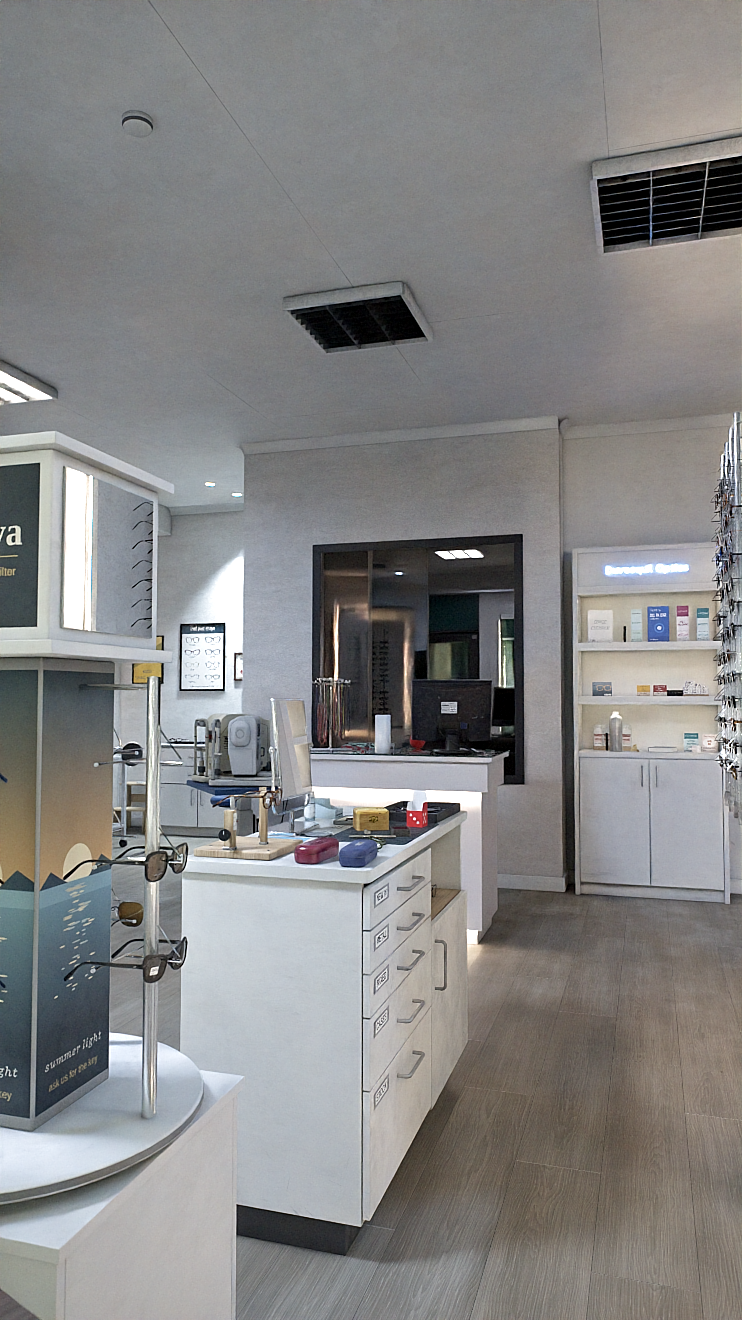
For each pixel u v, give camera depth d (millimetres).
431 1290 1990
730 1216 2277
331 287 4304
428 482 6541
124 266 4098
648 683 6291
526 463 6336
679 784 5882
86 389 5727
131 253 3978
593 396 5845
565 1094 2980
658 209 3540
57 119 3059
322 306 4417
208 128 3106
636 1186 2417
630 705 6320
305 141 3178
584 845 6042
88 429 6576
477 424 6402
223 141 3179
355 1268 2067
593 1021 3657
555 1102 2921
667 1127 2751
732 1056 3300
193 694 9126
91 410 6143
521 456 6348
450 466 6497
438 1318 1900
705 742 6012
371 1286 2004
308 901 2148
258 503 6934
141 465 7587
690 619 6228
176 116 3043
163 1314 1368
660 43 2701
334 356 5170
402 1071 2356
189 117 3048
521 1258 2105
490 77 2850
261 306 4513
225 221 3711
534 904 5745
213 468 7682
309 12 2581
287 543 6847
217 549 9121
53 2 2546
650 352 5103
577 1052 3335
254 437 6771
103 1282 1221
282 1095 2145
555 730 6192
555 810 6167
